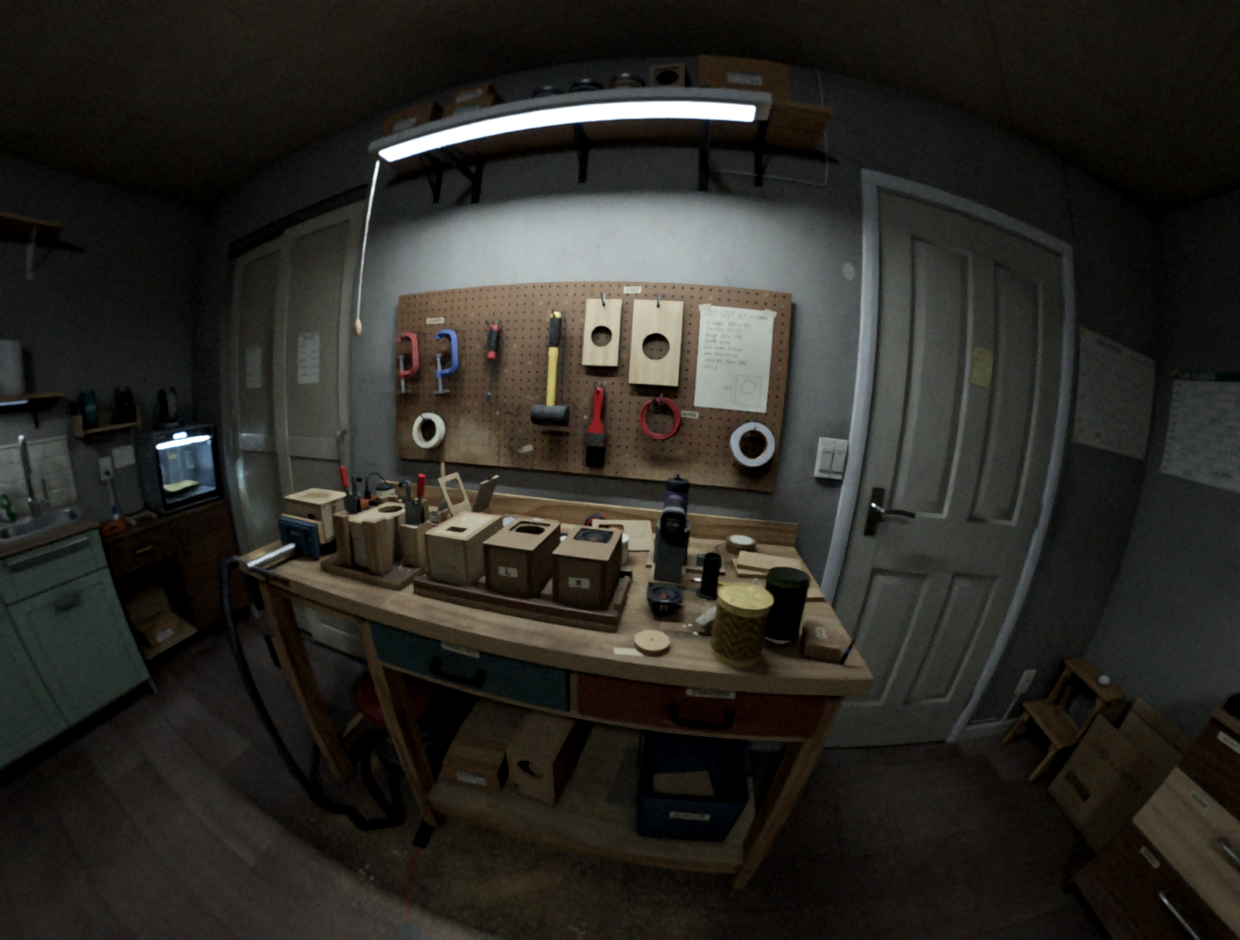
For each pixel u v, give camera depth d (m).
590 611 0.679
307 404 1.354
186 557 1.279
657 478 1.148
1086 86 0.347
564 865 0.870
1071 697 1.044
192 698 1.027
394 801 0.972
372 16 0.516
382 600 0.688
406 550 0.803
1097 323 0.773
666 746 1.119
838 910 0.669
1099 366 0.807
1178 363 0.619
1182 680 0.513
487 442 1.205
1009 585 1.057
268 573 0.641
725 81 0.699
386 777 1.057
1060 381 0.867
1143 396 0.767
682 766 1.089
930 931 0.514
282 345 1.308
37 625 0.459
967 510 1.037
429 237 1.101
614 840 0.829
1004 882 0.558
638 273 1.045
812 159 0.875
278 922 0.440
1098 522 0.926
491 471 1.253
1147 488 0.812
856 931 0.589
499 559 0.707
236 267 1.304
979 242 0.833
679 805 0.777
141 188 0.765
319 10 0.428
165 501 1.170
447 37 0.684
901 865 0.760
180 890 0.367
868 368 0.991
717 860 0.767
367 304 1.188
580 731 1.222
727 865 0.774
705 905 0.750
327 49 0.580
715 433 1.093
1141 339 0.720
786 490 1.123
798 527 1.141
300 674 0.870
